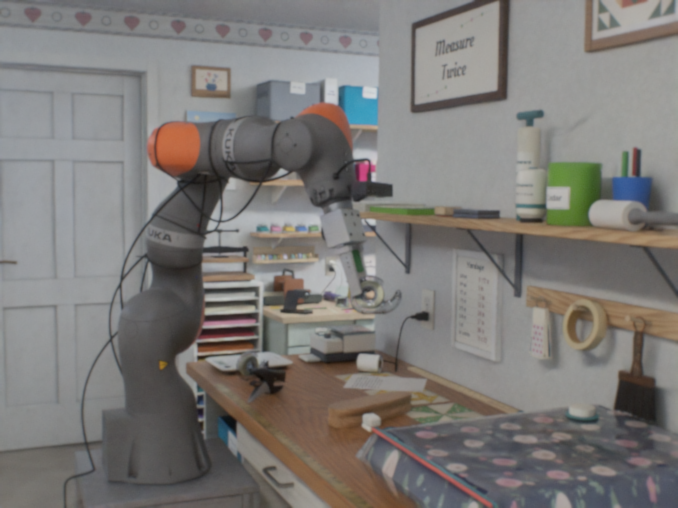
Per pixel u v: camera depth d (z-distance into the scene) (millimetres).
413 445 1310
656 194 1544
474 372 2136
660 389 1546
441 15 2207
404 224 2469
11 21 4060
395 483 1310
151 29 4344
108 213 4408
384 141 2576
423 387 2152
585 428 1410
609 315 1646
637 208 1393
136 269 4481
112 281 4434
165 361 1869
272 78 4644
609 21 1628
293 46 4677
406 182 2451
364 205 2264
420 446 1304
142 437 1887
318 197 1573
